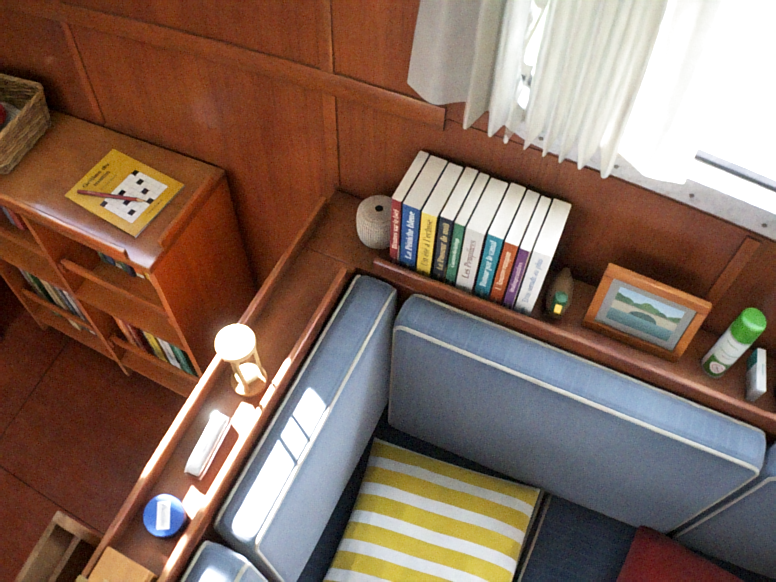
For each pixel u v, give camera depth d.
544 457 1.199
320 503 1.126
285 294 1.092
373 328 1.052
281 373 0.977
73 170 1.320
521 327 1.050
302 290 1.096
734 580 1.155
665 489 1.091
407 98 0.958
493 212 0.963
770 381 1.013
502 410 1.112
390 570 1.161
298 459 0.936
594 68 0.730
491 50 0.804
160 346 1.723
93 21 1.109
